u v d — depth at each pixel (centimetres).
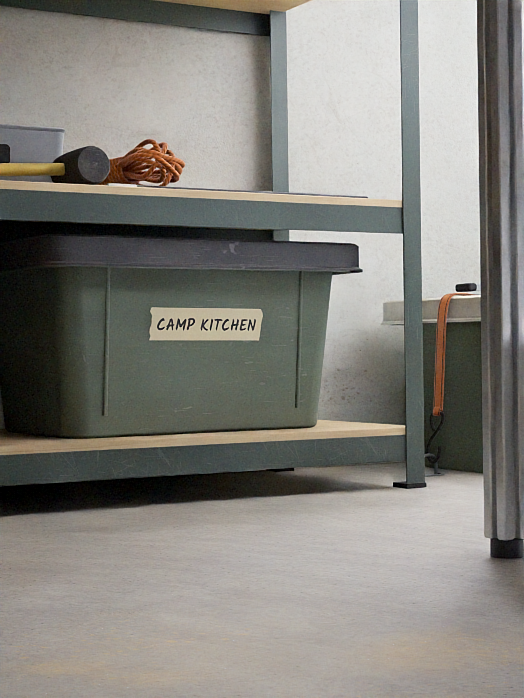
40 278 216.5
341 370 282.7
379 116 287.7
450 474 259.0
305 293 232.0
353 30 284.8
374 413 286.5
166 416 220.7
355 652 108.2
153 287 217.9
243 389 227.4
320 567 150.6
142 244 213.0
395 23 289.9
